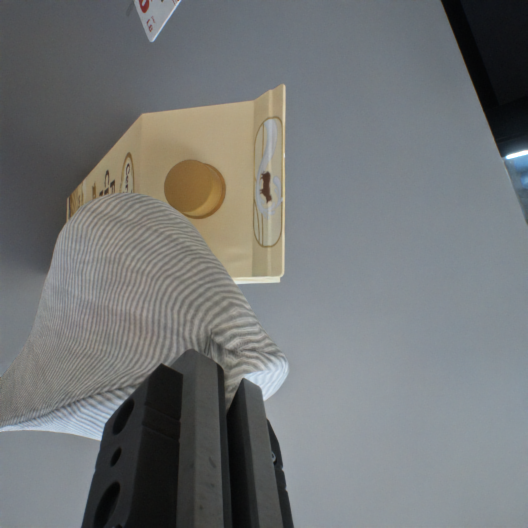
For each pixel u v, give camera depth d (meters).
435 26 0.635
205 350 0.096
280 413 0.470
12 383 0.175
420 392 0.577
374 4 0.576
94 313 0.131
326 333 0.507
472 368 0.632
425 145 0.610
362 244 0.542
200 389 0.080
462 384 0.619
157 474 0.066
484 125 0.680
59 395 0.123
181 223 0.146
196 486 0.064
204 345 0.097
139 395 0.079
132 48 0.414
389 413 0.547
